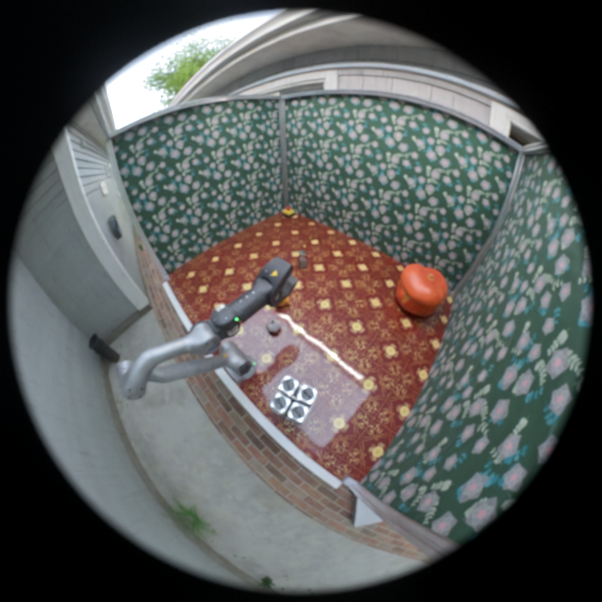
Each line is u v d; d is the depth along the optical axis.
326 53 0.415
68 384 0.550
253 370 0.656
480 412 0.206
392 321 0.797
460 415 0.267
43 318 0.454
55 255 0.574
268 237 1.220
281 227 1.303
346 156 0.851
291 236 1.222
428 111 0.374
